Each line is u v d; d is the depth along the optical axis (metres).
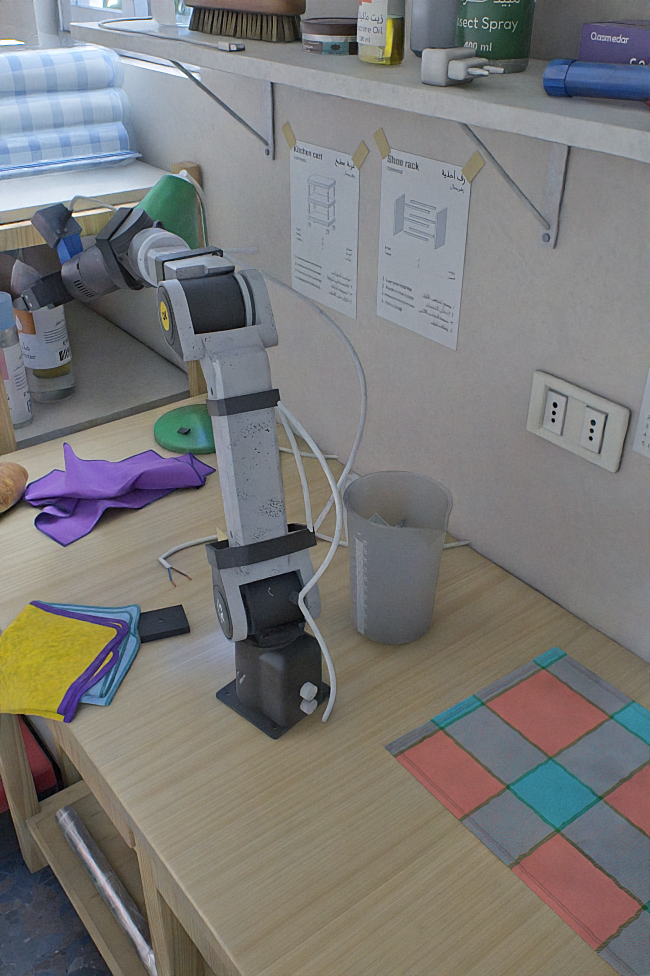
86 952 1.606
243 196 1.347
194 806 0.832
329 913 0.743
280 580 0.874
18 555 1.160
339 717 0.927
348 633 1.037
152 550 1.171
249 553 0.846
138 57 1.539
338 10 1.060
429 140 1.012
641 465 0.923
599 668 0.990
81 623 1.030
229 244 1.423
